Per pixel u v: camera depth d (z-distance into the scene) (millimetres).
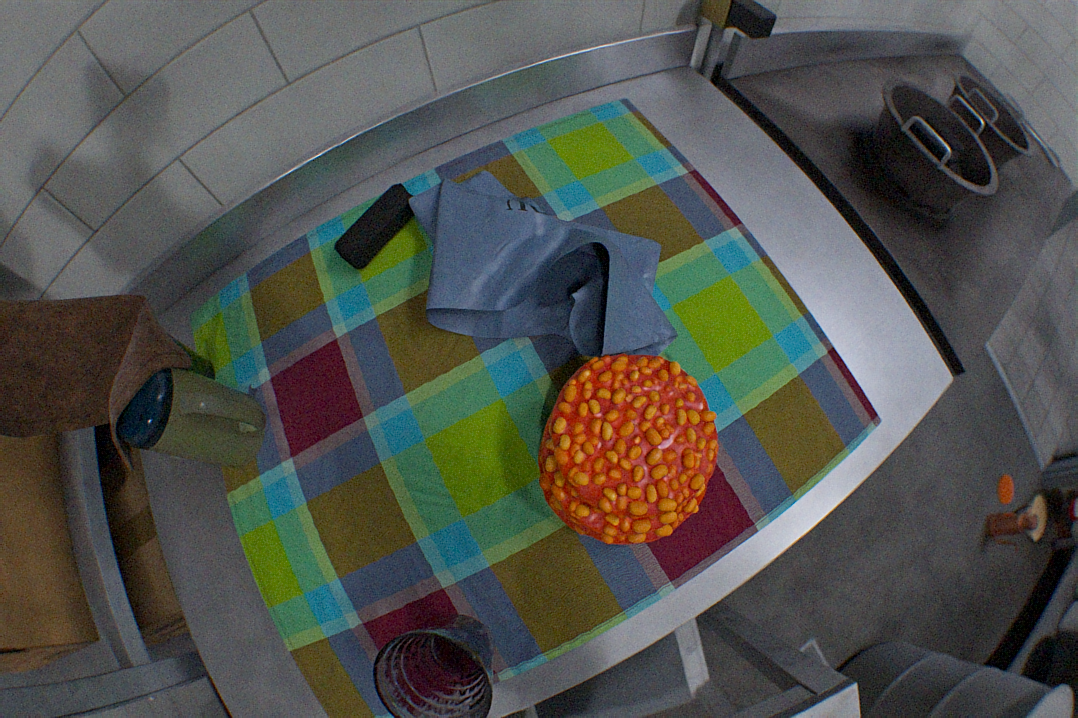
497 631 299
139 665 183
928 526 1097
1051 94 593
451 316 379
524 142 469
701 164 467
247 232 395
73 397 179
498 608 306
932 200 463
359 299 395
